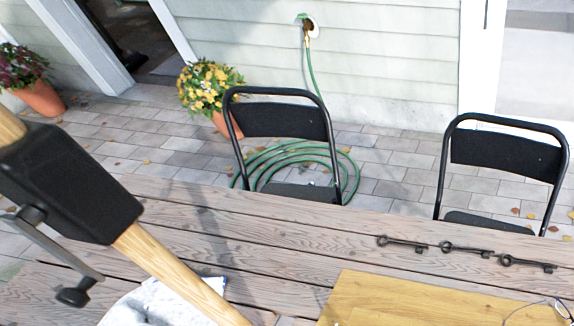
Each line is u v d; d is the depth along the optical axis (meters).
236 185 2.030
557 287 0.709
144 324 0.633
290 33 1.916
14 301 0.734
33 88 2.256
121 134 2.338
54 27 2.221
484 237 0.785
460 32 1.709
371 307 0.695
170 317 0.682
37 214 0.296
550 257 0.750
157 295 0.690
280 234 0.810
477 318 0.674
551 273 0.722
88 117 2.461
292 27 1.888
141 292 0.730
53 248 0.314
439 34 1.745
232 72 2.062
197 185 0.910
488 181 1.979
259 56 2.072
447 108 2.075
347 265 0.756
